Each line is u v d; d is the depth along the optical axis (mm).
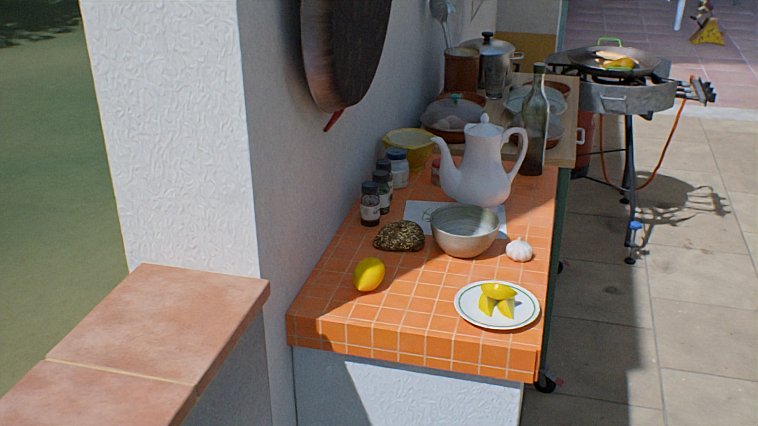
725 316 2872
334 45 1238
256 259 1241
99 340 1101
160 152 1191
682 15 7429
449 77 2487
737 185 3920
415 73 2389
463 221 1661
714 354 2665
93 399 987
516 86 2582
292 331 1416
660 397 2465
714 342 2727
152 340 1101
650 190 3864
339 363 1448
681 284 3073
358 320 1383
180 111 1147
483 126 1682
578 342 2726
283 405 1458
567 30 6879
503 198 1719
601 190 3863
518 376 1336
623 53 3295
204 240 1250
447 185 1719
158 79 1131
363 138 1832
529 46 4888
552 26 4796
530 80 2721
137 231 1276
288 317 1403
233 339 1124
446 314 1400
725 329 2797
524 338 1335
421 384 1422
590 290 3032
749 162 4188
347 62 1335
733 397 2465
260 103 1174
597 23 7125
